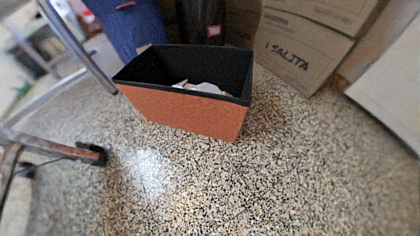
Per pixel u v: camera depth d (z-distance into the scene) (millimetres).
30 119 547
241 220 276
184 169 372
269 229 254
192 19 467
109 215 272
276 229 252
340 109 493
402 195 200
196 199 316
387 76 280
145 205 301
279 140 418
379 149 338
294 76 553
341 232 208
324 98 543
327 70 391
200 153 404
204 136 443
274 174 348
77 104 598
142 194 321
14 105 711
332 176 316
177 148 417
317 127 440
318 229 230
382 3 158
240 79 458
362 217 214
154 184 342
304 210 271
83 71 424
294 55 495
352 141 383
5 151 107
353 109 489
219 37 577
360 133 400
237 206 300
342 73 550
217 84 517
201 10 436
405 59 196
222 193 325
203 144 424
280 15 442
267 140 421
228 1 701
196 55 416
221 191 328
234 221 276
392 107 301
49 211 235
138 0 295
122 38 364
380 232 164
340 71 556
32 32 757
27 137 150
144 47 419
